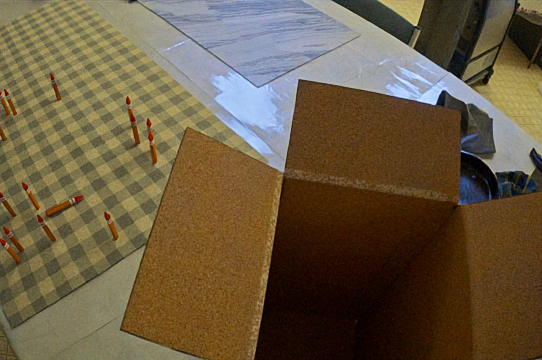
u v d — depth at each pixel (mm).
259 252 346
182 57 1229
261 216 368
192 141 374
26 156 958
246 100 1106
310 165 414
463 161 837
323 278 586
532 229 320
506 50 2798
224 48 1257
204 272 312
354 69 1218
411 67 1247
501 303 295
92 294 742
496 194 756
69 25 1365
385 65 1243
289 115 1073
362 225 459
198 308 293
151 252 299
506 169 971
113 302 734
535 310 269
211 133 1019
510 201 354
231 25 1349
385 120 418
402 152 410
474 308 308
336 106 425
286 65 1208
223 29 1331
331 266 552
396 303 526
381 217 441
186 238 320
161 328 271
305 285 616
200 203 344
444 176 401
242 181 378
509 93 2396
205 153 374
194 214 335
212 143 384
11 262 767
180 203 334
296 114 426
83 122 1038
